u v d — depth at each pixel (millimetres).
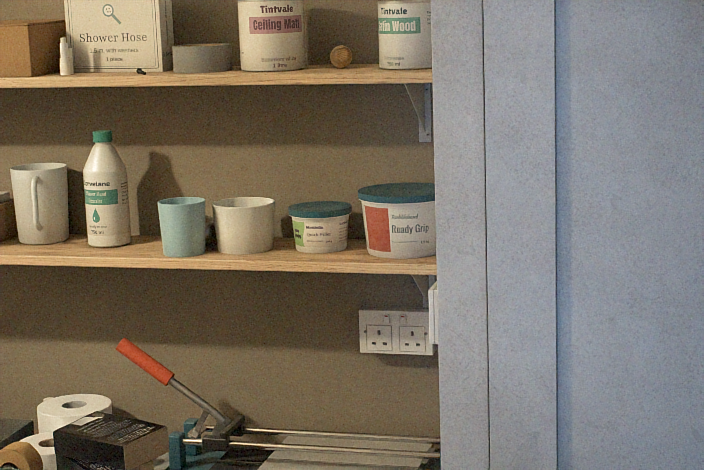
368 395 2793
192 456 2754
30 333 2960
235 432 2731
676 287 1984
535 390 2058
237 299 2825
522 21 1959
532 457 2079
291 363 2822
